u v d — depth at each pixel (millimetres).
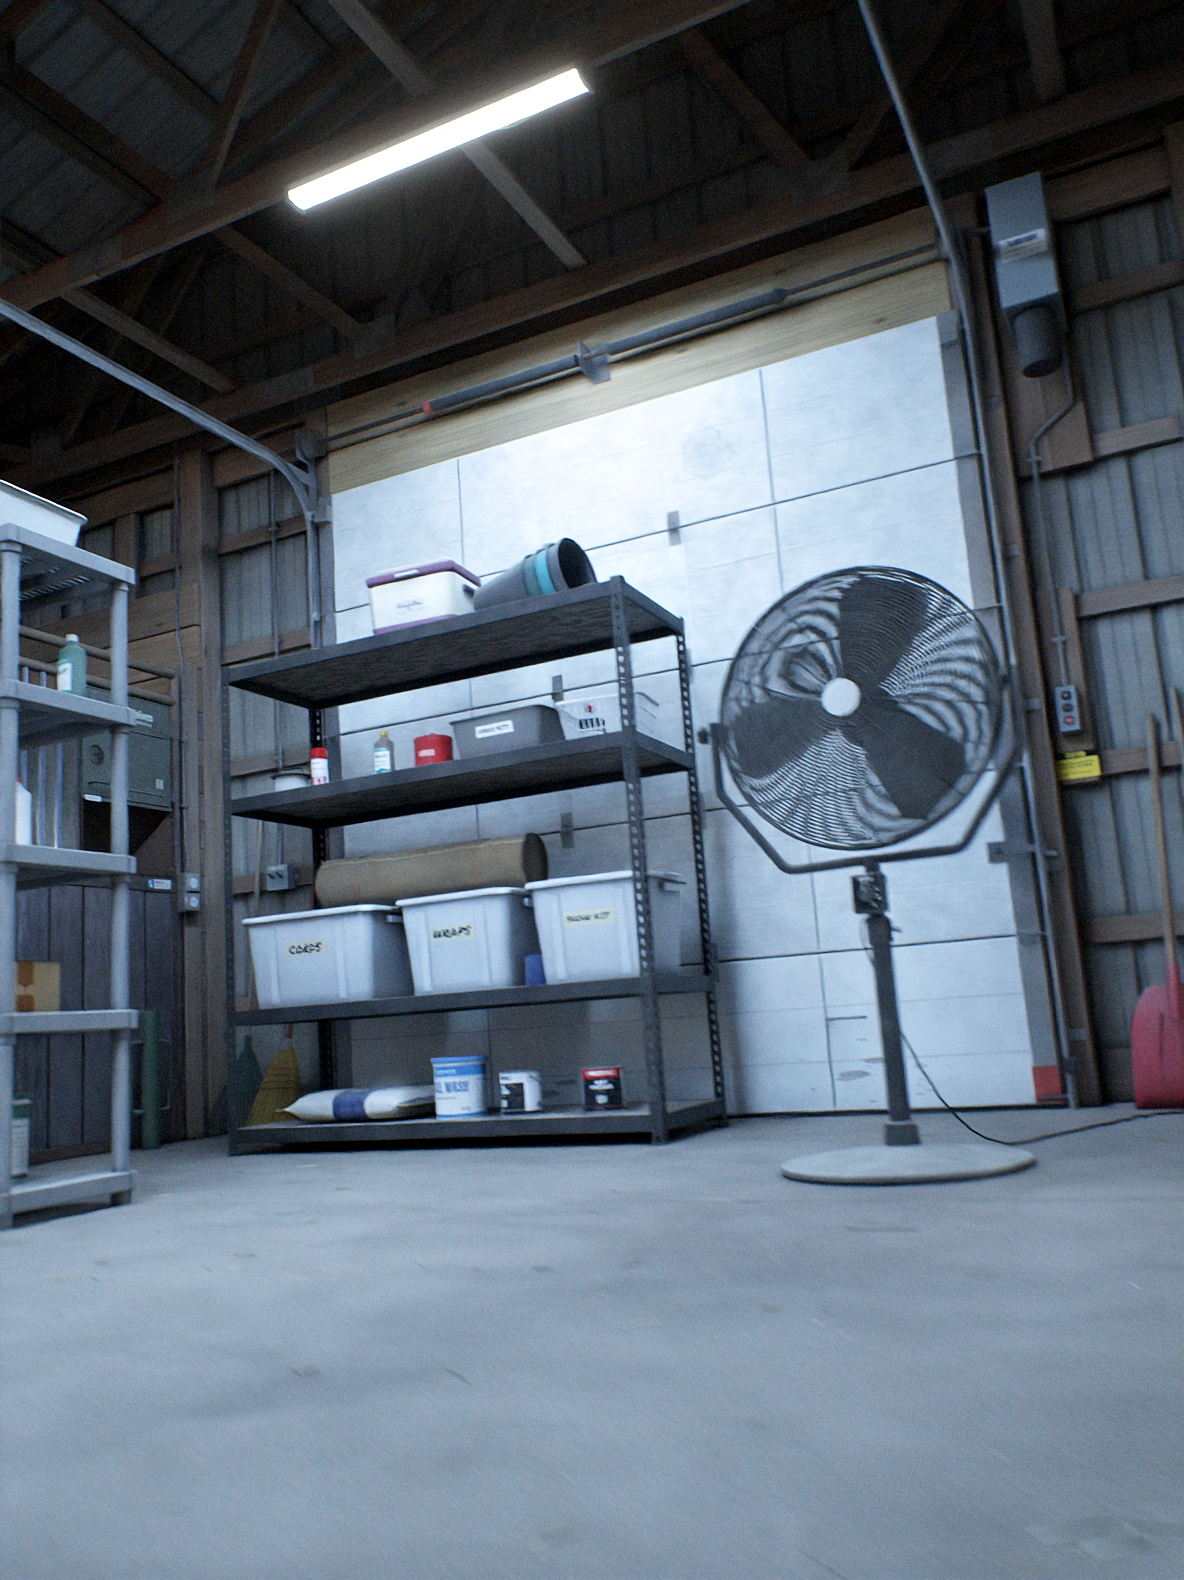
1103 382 4852
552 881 4438
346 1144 5021
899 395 4959
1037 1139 3505
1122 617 4709
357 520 6074
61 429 6930
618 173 5958
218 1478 1228
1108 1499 1026
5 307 4659
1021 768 4588
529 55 4303
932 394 4901
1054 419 4822
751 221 5222
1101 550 4777
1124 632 4699
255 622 6584
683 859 5102
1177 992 4151
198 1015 6091
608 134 6012
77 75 6075
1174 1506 1003
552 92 4236
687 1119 4303
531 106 4289
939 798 3173
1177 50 4894
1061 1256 1968
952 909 4612
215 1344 1785
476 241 6276
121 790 3732
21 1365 1743
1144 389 4784
